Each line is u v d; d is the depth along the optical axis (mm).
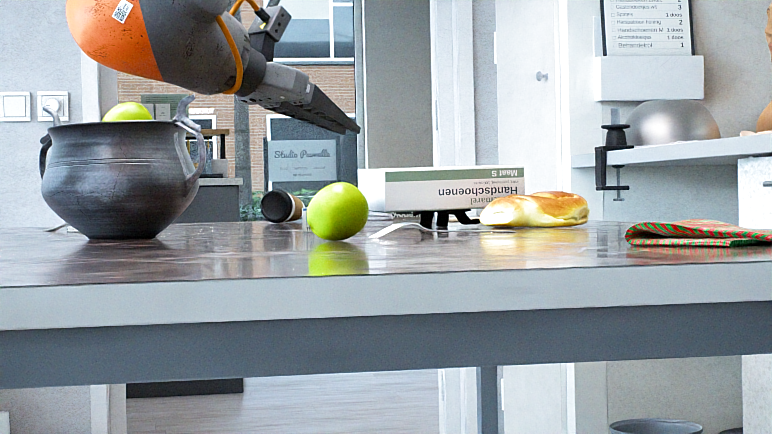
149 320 796
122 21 1340
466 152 3582
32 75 3405
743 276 860
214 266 950
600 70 2921
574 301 840
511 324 844
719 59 3015
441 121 3635
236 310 804
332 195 1396
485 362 842
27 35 3401
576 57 2959
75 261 1080
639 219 2991
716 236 1104
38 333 794
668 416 3011
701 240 1079
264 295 807
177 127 1662
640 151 2505
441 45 3631
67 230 2104
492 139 3608
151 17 1342
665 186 2999
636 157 2528
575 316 851
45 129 3413
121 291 792
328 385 5353
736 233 1091
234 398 5066
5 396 3409
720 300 857
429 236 1496
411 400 4915
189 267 944
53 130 1644
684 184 3007
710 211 3018
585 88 2964
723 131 3020
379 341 830
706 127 2731
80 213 1625
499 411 3626
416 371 5711
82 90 3413
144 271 906
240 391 5203
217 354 813
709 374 3025
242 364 815
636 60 2934
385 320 830
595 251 1044
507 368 3533
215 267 936
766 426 2078
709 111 2791
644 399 3001
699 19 3005
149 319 796
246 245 1349
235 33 1439
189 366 810
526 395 3340
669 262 867
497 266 866
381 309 819
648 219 2994
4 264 1057
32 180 3410
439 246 1211
